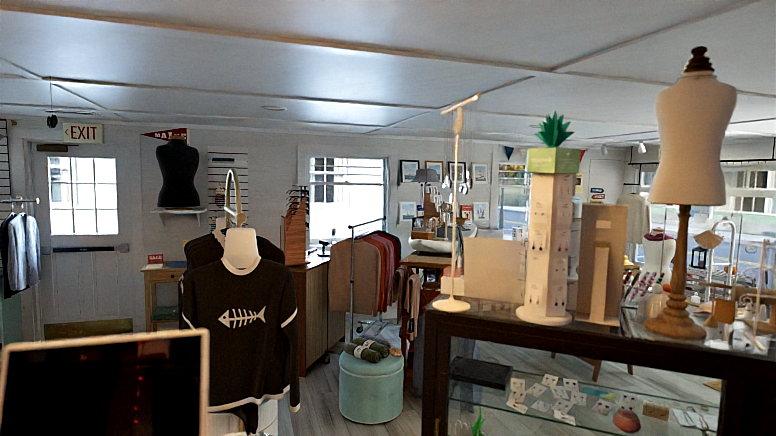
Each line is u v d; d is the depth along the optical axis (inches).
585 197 244.37
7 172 160.87
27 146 162.87
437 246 124.96
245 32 62.23
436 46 66.87
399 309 128.41
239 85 99.08
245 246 81.74
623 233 53.55
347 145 199.83
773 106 110.95
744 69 76.30
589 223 55.13
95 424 26.52
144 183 175.81
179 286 95.22
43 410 25.97
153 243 178.98
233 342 83.96
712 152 47.48
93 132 166.37
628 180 247.27
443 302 59.86
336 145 197.56
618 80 83.64
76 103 130.28
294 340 86.29
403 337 139.52
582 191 243.13
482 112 128.47
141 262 177.67
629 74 81.52
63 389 26.53
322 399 135.04
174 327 184.13
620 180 250.86
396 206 209.38
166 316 169.66
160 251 180.08
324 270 160.27
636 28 57.27
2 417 25.33
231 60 77.60
